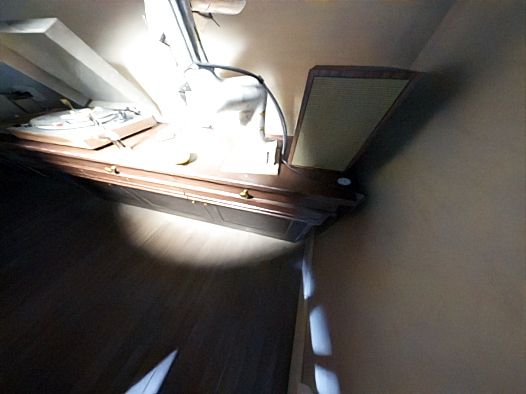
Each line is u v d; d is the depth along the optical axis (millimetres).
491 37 254
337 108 344
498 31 246
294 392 557
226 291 891
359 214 508
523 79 198
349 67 357
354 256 463
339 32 449
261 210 667
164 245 1104
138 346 721
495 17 258
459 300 196
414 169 333
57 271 967
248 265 1003
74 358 691
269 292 889
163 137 692
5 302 845
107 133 535
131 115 777
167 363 682
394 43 441
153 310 823
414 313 245
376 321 313
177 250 1076
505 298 160
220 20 490
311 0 414
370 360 299
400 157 390
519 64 207
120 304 841
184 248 1088
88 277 942
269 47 515
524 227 162
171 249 1081
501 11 251
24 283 915
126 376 653
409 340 240
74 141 574
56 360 686
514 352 146
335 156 454
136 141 690
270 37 494
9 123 694
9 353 701
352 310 398
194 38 240
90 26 593
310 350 566
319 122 380
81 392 622
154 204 1179
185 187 638
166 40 371
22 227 1210
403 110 438
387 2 387
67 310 820
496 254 176
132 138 714
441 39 371
